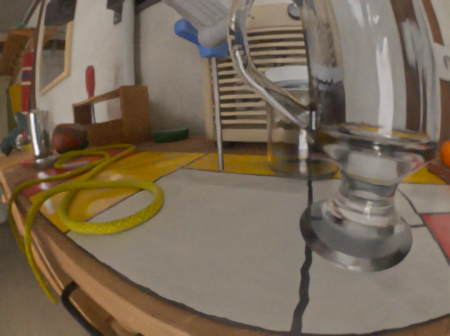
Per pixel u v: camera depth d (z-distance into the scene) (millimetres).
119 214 123
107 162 245
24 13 947
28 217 105
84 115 507
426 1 124
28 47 885
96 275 70
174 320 52
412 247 57
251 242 92
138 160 267
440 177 99
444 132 216
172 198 146
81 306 420
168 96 489
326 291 55
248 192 146
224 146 306
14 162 391
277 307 54
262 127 292
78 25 579
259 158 236
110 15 496
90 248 86
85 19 552
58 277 373
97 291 72
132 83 476
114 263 77
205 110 297
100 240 94
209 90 286
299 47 301
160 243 95
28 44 882
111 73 554
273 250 84
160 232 104
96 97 408
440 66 170
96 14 521
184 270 76
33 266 100
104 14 505
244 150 287
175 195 151
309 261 73
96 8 514
